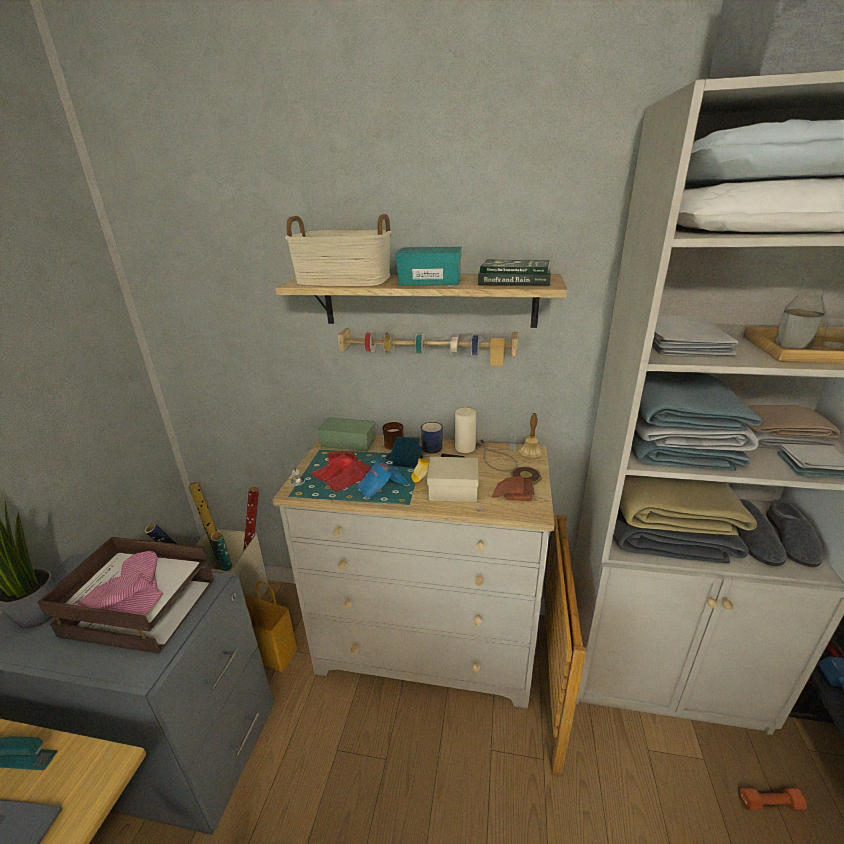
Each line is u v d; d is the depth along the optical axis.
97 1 1.368
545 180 1.368
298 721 1.749
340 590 1.654
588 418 1.681
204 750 1.350
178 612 1.335
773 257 1.328
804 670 1.470
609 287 1.469
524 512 1.396
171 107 1.463
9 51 1.318
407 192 1.450
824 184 0.988
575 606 1.419
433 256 1.343
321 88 1.365
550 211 1.402
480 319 1.589
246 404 1.927
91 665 1.208
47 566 1.517
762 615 1.410
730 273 1.366
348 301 1.645
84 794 0.914
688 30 1.164
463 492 1.436
